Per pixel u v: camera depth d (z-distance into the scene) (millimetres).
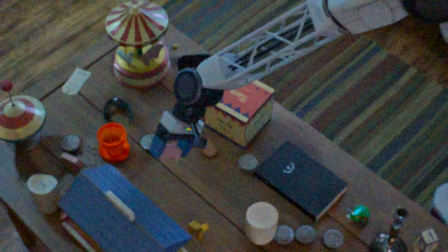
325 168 2023
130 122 2131
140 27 2082
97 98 2205
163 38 2354
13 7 3542
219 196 2000
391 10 1461
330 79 3258
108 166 1875
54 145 2099
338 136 3069
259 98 2037
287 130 2135
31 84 3241
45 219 1951
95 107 2187
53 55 3347
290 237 1902
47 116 2162
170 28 2382
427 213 1967
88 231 1765
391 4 1449
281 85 3235
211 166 2059
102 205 1765
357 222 1930
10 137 1987
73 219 1787
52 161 2065
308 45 3382
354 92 3214
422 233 1834
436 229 1937
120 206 1721
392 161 2993
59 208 1973
